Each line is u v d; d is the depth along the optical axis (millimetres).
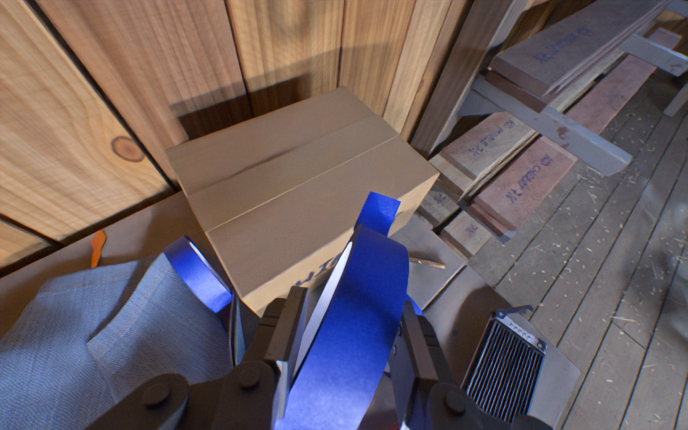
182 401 58
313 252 251
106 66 277
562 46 666
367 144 334
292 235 257
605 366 1149
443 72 762
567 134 632
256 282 230
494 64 610
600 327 1239
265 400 60
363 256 103
